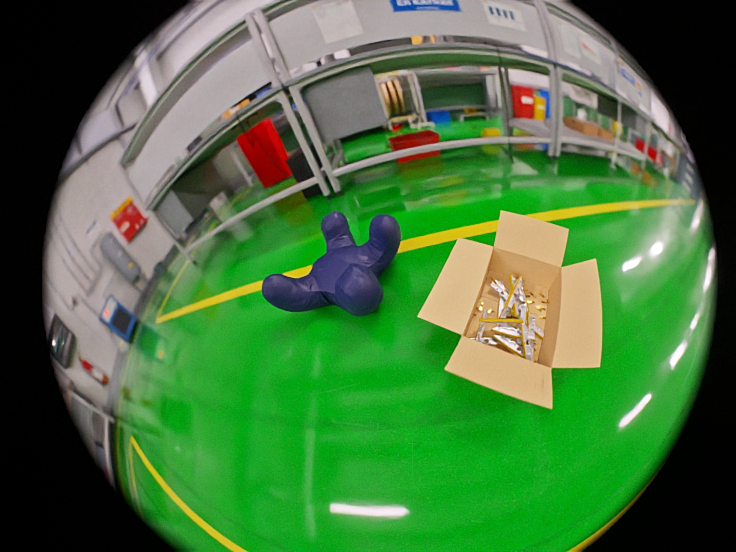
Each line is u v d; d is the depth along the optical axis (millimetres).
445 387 454
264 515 256
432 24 441
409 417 429
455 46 537
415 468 339
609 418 203
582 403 281
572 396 308
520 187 891
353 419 456
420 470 333
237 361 667
